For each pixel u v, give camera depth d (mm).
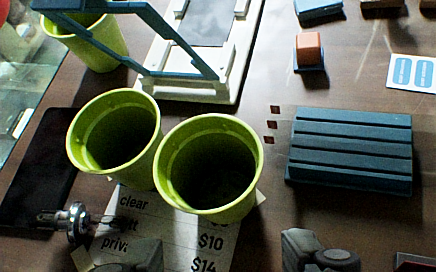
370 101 393
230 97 420
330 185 350
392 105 386
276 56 452
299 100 412
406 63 407
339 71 422
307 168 338
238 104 426
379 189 337
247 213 350
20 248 385
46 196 401
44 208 394
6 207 404
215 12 497
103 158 376
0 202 420
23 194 409
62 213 357
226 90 424
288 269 134
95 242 371
